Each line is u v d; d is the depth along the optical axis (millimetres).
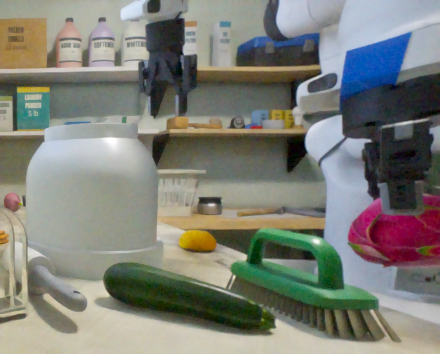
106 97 2302
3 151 2351
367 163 574
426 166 495
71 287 446
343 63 586
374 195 578
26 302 454
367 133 573
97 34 2075
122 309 483
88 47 2279
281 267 497
